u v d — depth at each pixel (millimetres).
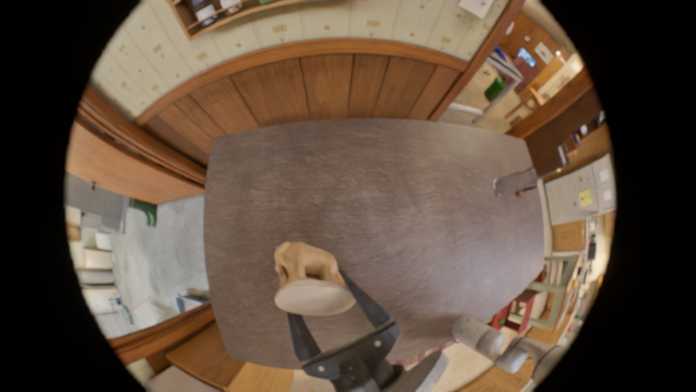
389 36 341
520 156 557
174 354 219
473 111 1235
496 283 408
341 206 463
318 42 348
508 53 2093
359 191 475
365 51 393
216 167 478
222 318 359
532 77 1180
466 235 453
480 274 420
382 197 473
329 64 447
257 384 357
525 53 1340
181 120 477
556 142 505
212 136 673
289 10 233
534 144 790
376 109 714
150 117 342
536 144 764
